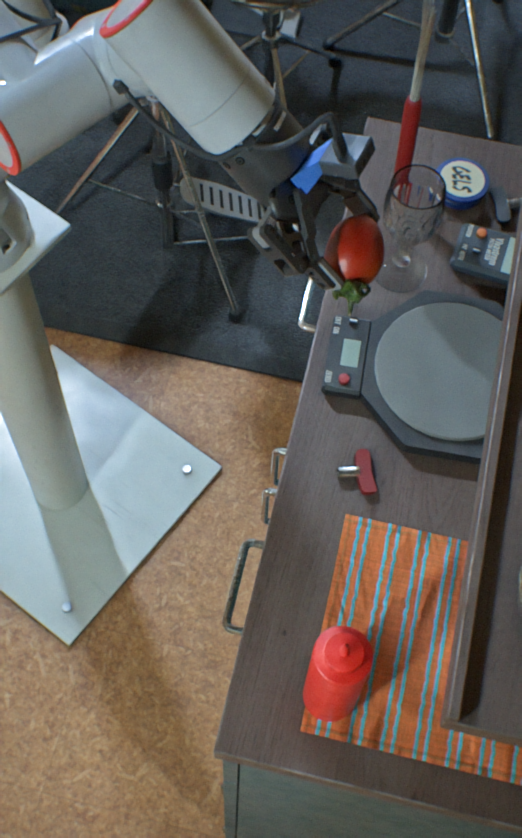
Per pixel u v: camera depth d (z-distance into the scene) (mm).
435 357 1295
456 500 1243
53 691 2001
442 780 1108
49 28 1260
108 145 2180
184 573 2103
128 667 2022
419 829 1258
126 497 2157
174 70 895
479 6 2765
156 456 2197
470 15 2443
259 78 935
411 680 1151
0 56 939
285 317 2353
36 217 1454
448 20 2538
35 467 1969
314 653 1002
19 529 2125
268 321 2348
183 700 1997
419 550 1215
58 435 1892
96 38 957
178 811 1912
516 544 868
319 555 1212
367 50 2695
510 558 863
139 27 873
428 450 1251
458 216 1418
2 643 2039
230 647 2041
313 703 1093
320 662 998
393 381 1280
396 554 1213
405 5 2763
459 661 814
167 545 2128
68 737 1965
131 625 2057
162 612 2069
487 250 1369
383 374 1284
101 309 2356
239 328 2339
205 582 2096
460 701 801
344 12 2750
